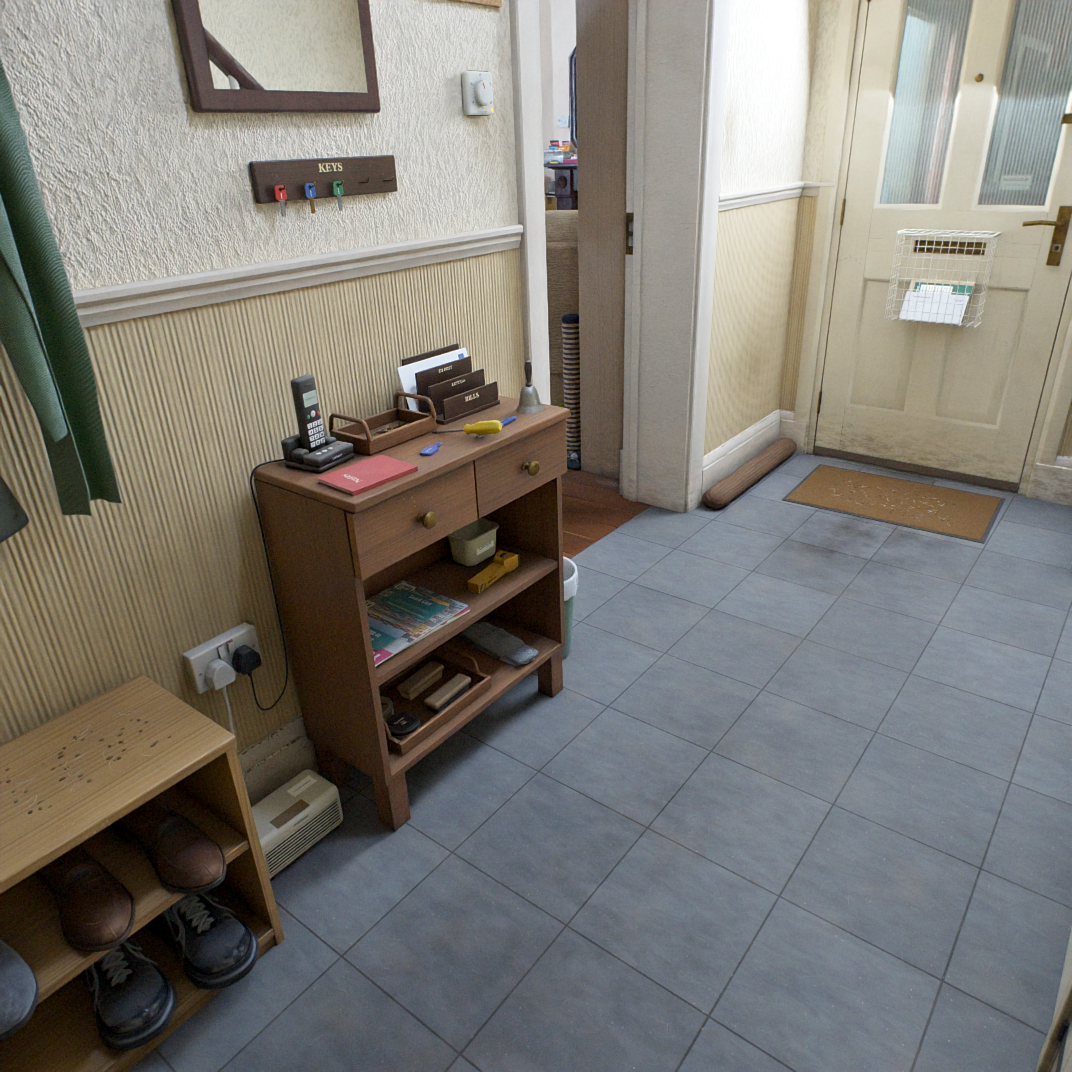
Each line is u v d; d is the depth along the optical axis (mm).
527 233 2019
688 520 3138
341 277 1628
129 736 1310
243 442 1551
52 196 1193
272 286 1508
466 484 1624
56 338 1192
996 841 1683
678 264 2820
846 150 3181
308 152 1508
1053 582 2623
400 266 1742
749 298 3207
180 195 1341
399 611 1796
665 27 2549
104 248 1268
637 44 2611
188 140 1329
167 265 1352
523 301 2098
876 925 1515
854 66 3058
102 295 1262
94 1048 1307
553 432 1820
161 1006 1319
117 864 1361
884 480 3415
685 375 2965
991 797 1794
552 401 4146
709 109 2581
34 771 1242
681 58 2554
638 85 2659
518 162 1951
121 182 1264
